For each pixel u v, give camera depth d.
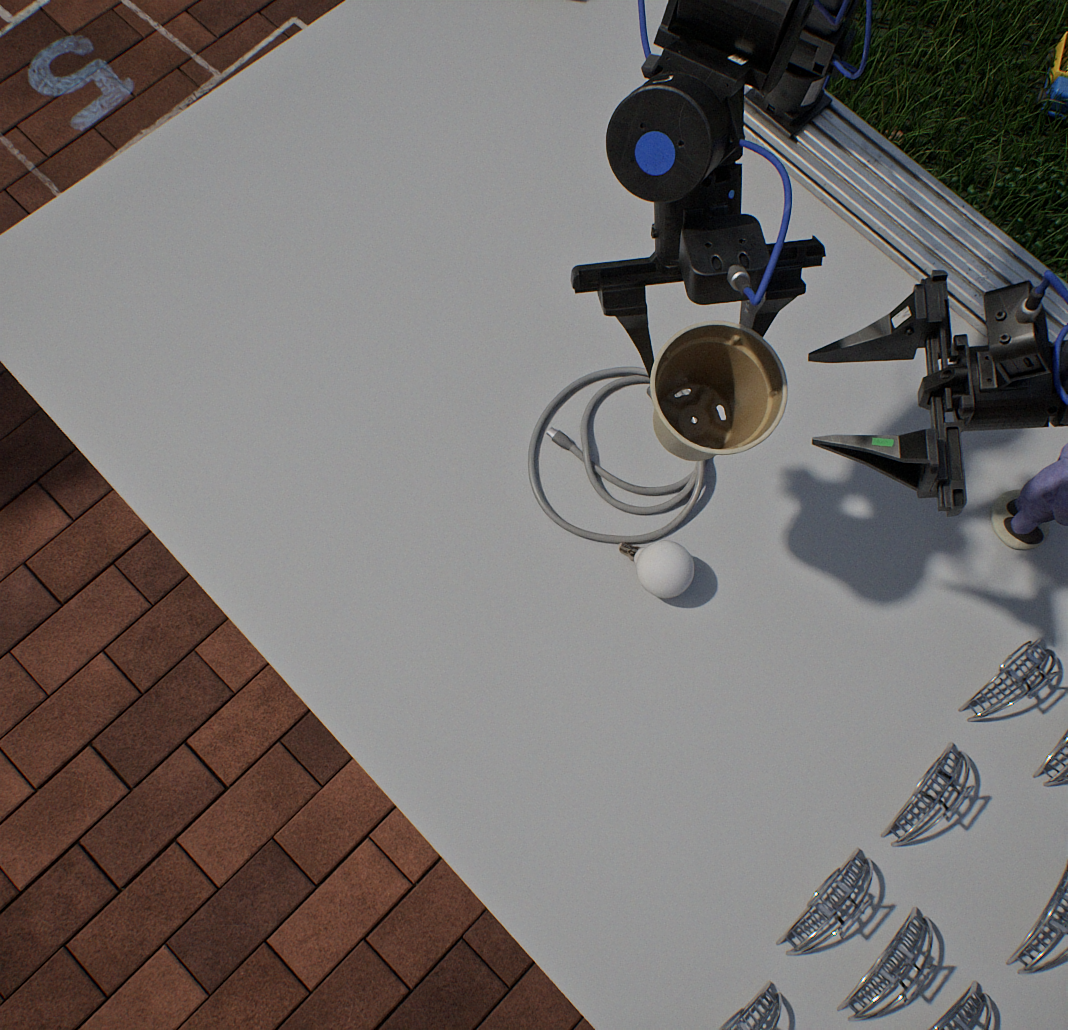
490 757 0.829
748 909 0.799
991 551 0.906
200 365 0.933
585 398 0.938
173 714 1.524
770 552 0.897
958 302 0.974
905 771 0.839
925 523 0.912
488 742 0.833
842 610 0.882
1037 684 0.827
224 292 0.959
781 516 0.908
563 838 0.811
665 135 0.519
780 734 0.845
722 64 0.536
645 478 0.915
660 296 0.977
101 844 1.460
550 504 0.903
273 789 1.494
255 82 1.039
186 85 1.899
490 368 0.944
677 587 0.841
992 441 0.941
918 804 0.831
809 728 0.847
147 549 1.604
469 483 0.906
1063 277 1.786
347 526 0.888
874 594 0.888
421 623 0.863
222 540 0.879
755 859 0.812
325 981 1.413
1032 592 0.895
